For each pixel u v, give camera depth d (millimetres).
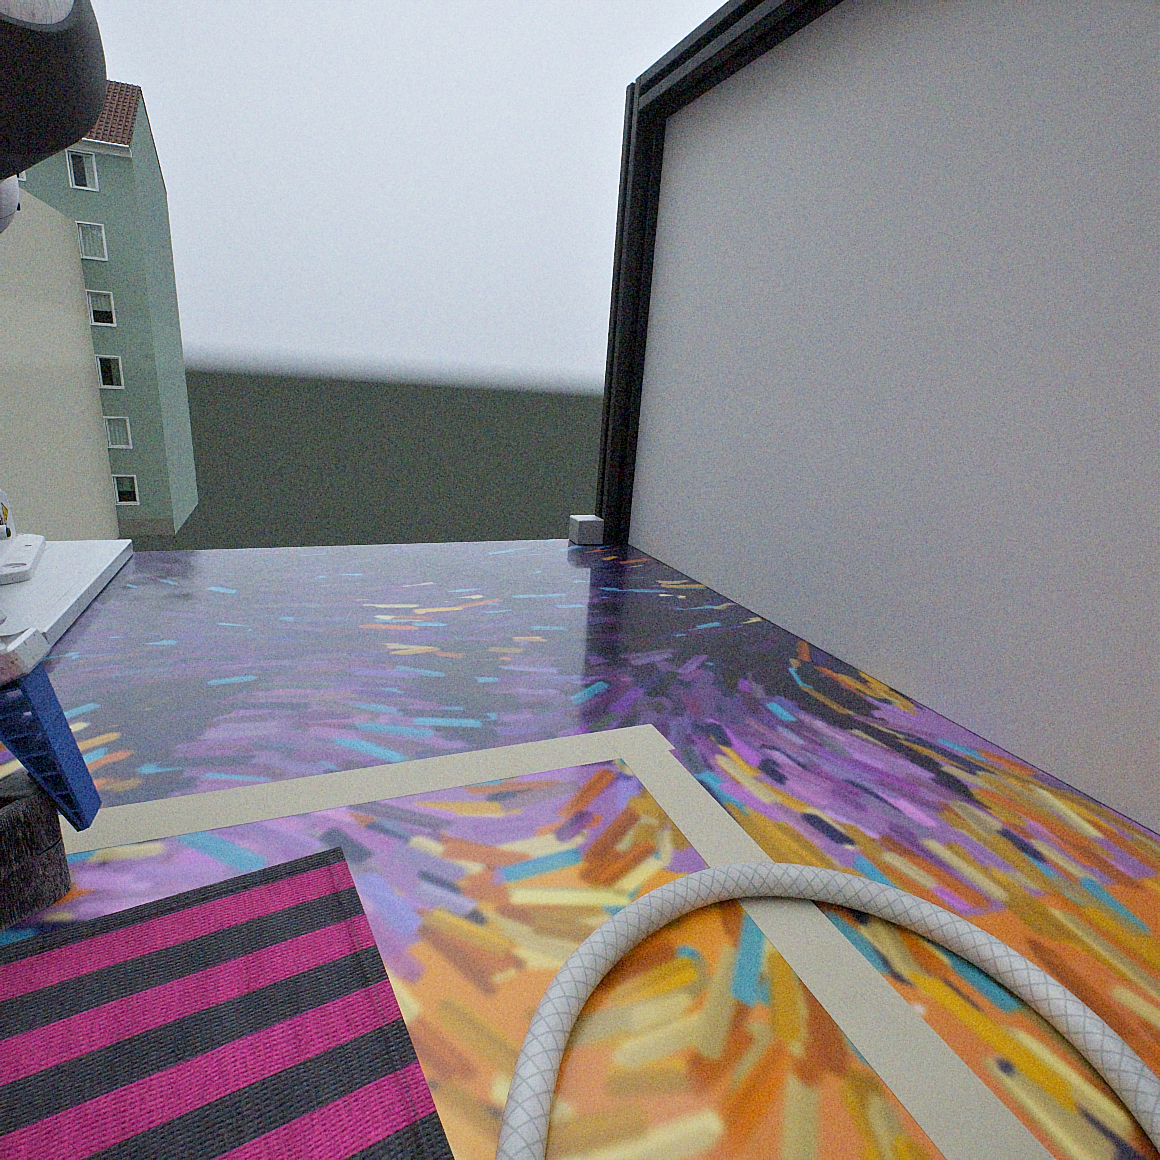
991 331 440
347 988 241
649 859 320
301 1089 206
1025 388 421
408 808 345
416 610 632
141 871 291
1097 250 379
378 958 254
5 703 255
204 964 246
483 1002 241
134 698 436
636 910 270
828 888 294
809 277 592
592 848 325
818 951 273
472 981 249
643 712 464
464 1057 221
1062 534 405
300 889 284
